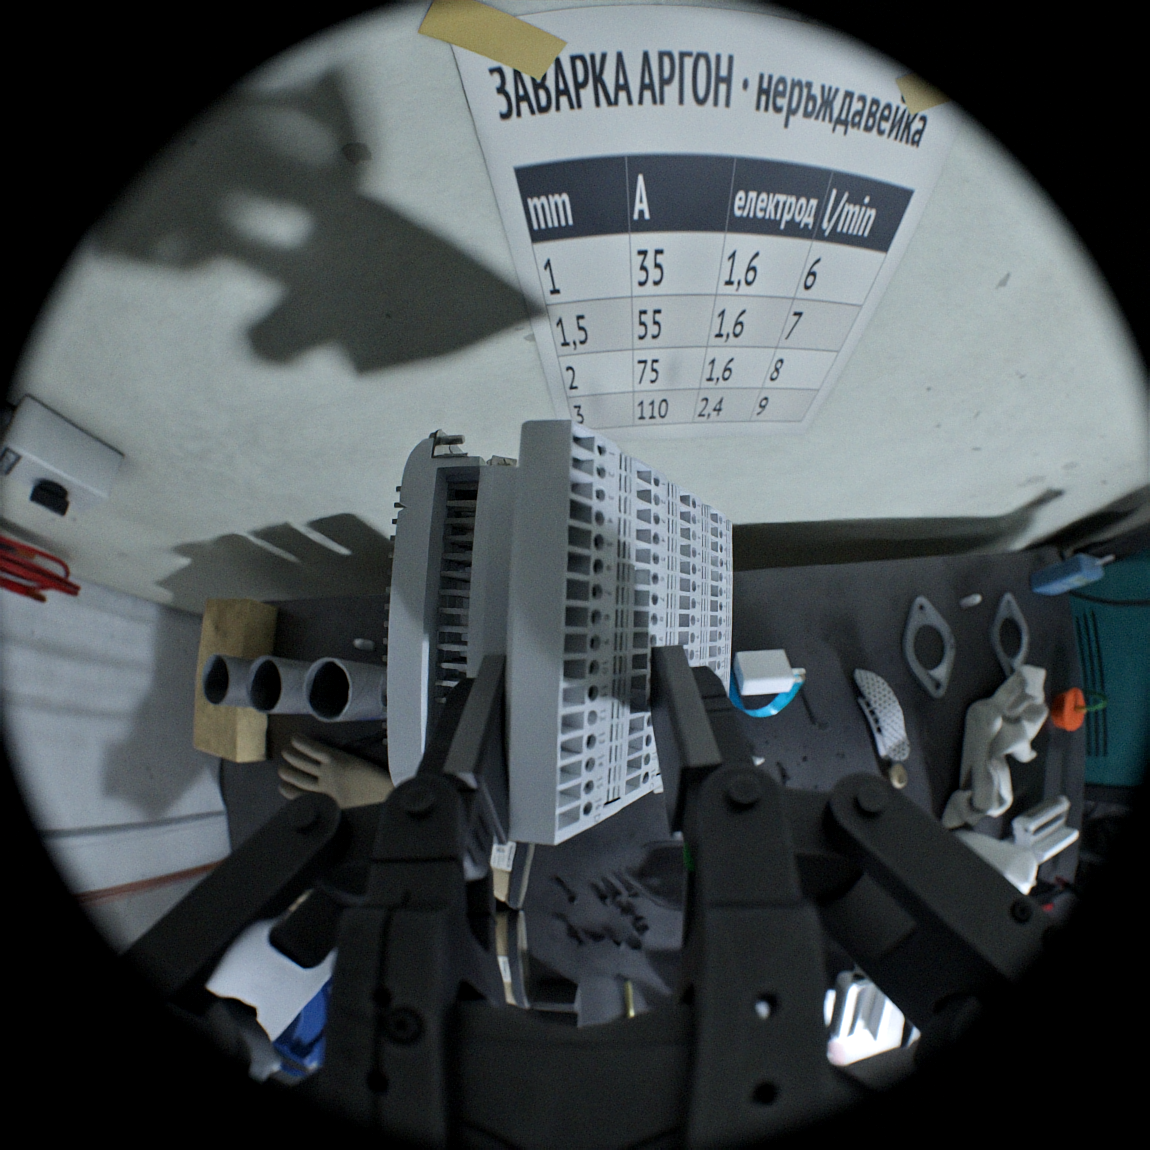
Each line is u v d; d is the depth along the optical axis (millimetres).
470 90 87
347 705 335
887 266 154
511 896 376
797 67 69
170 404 216
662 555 107
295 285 162
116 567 544
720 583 142
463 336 223
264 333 187
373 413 282
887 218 126
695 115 99
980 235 114
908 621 433
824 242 151
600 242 165
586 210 148
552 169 126
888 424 299
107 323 127
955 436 301
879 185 111
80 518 338
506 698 78
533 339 230
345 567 633
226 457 300
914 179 101
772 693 439
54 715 461
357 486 386
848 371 245
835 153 103
